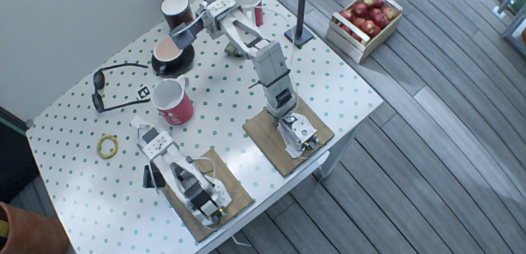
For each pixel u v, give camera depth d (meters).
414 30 1.824
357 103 0.783
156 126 0.575
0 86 0.663
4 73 0.648
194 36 0.630
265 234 1.457
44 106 0.831
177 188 0.495
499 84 1.655
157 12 0.878
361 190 1.500
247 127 0.759
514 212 1.370
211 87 0.824
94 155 0.777
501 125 1.559
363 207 1.469
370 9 1.772
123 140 0.787
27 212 1.234
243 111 0.794
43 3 0.601
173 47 0.814
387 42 1.798
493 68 1.699
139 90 0.836
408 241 1.396
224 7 0.562
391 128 1.603
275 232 1.457
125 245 0.690
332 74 0.817
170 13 0.795
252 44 0.564
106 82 0.855
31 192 1.594
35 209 1.555
